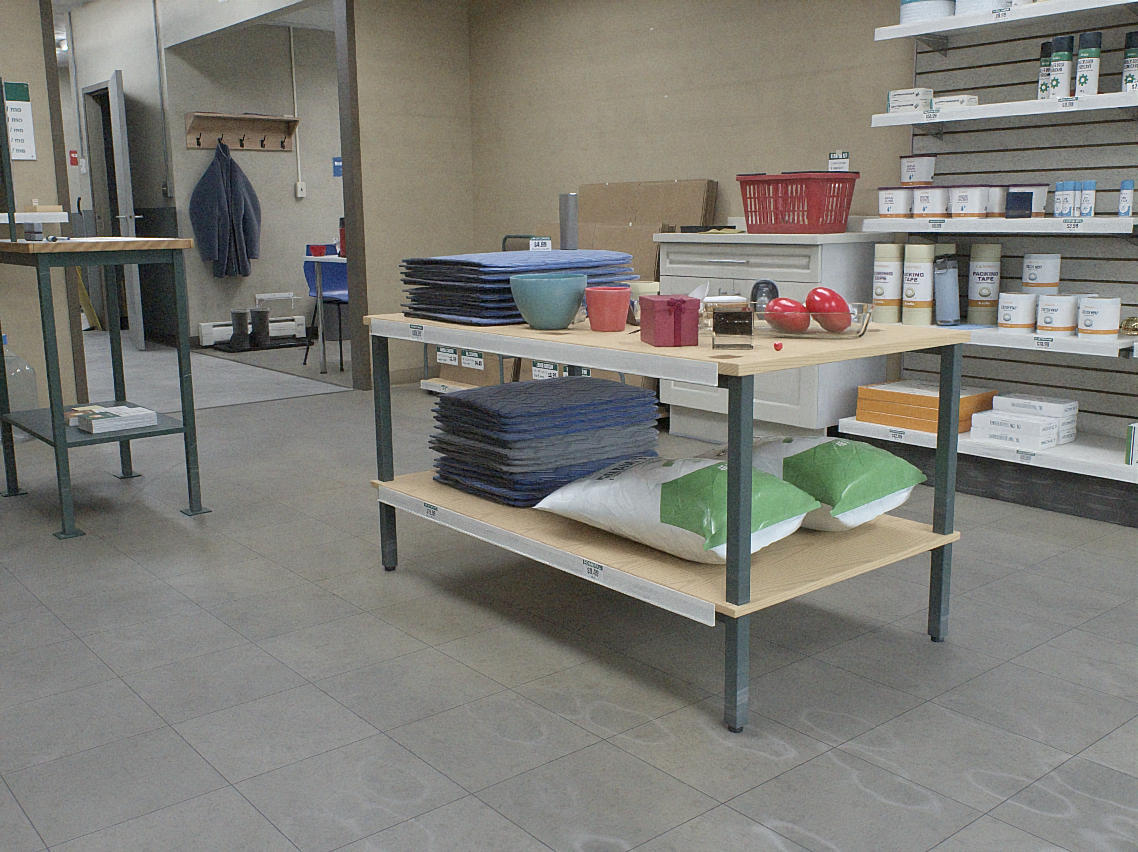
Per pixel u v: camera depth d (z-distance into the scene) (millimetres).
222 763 2031
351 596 2913
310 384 6600
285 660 2499
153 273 8762
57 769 2017
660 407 5222
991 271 3973
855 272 4310
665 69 5278
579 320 2732
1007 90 3964
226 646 2585
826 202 4656
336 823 1825
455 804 1879
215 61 8249
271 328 8743
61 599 2919
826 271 4195
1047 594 2861
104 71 9054
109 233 9779
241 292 8615
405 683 2368
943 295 3952
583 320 2754
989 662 2438
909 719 2170
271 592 2952
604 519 2392
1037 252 3954
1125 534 3374
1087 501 3547
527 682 2365
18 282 5112
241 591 2963
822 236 4129
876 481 2416
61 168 5154
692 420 4874
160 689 2353
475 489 2900
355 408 5757
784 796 1891
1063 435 3723
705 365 2025
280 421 5418
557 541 2488
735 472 2029
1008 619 2691
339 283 7540
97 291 9939
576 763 2014
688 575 2244
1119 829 1778
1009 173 3998
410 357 6507
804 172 4210
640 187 5390
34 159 5078
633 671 2414
